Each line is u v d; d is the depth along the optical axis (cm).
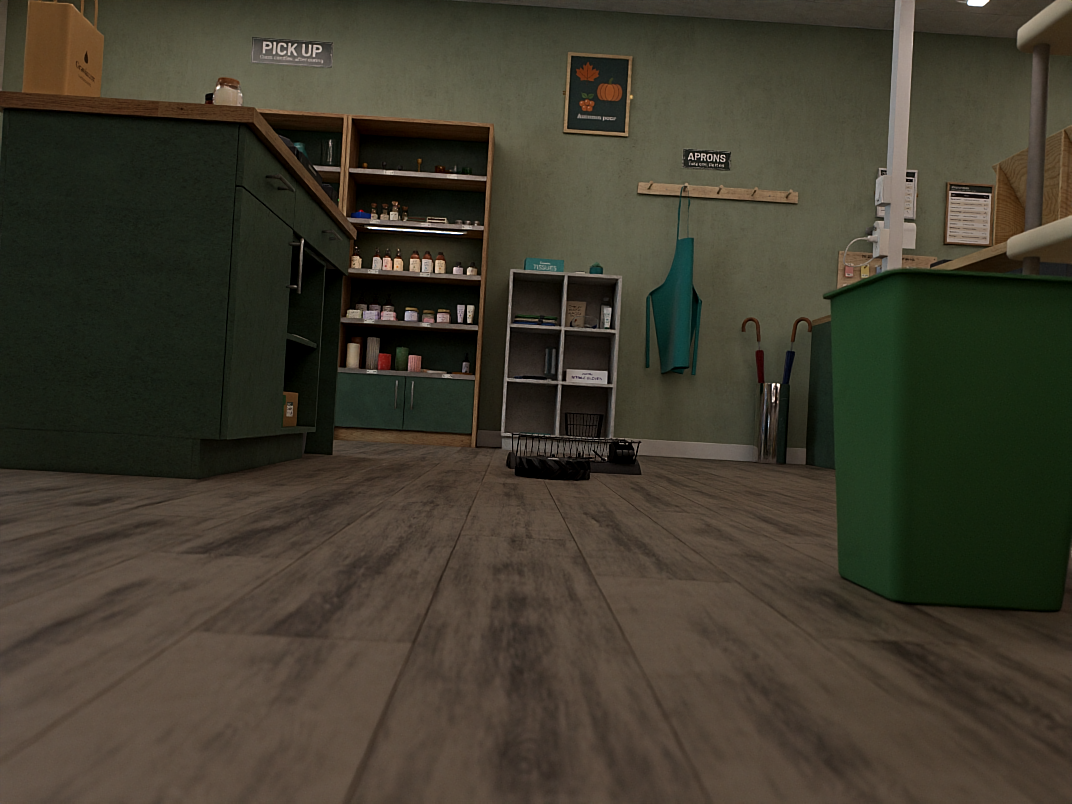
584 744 57.6
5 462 227.6
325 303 377.8
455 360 574.1
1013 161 305.3
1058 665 85.6
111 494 183.9
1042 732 65.3
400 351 557.6
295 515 166.7
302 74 575.8
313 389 341.3
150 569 107.3
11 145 228.9
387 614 90.9
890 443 113.3
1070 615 111.4
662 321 576.3
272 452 299.5
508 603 99.5
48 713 57.7
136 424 228.5
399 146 575.4
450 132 560.7
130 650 72.9
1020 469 111.6
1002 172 312.9
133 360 228.8
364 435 544.2
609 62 579.4
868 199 583.1
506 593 105.0
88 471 228.1
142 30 573.9
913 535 111.7
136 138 229.6
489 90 578.5
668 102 581.0
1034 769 57.8
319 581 105.8
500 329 576.3
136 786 47.7
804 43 583.7
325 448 376.9
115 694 62.1
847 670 79.4
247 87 574.9
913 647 89.6
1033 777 56.4
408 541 142.0
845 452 128.4
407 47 577.6
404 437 544.8
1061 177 275.8
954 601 112.1
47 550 116.0
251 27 575.5
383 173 544.3
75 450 228.1
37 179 228.9
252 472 261.0
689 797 50.4
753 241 581.0
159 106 228.4
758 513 223.3
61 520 143.3
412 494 221.3
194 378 229.0
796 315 580.9
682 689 70.9
